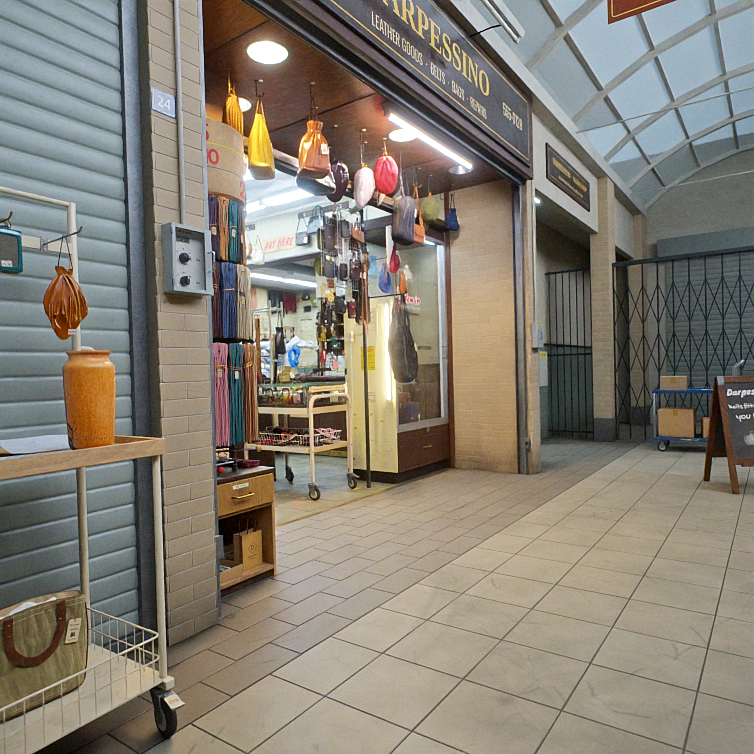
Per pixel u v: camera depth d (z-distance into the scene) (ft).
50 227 5.909
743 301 27.573
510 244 16.936
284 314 42.036
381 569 9.096
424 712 5.272
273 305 41.121
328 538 10.869
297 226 21.436
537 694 5.513
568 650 6.348
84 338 6.183
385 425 15.990
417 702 5.434
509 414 17.109
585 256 30.744
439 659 6.228
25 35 5.733
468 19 12.514
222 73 10.603
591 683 5.684
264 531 8.998
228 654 6.465
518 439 16.896
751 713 5.127
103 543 6.329
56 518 5.929
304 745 4.852
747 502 12.772
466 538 10.634
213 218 8.119
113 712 5.406
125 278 6.582
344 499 14.170
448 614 7.364
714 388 14.423
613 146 22.520
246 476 8.424
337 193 13.081
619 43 16.905
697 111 22.780
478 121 13.243
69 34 6.091
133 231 6.596
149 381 6.743
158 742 4.953
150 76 6.570
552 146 18.646
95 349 6.286
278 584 8.568
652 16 16.306
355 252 15.039
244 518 9.257
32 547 5.728
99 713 4.513
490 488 14.980
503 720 5.123
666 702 5.330
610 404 23.286
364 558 9.657
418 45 11.029
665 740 4.791
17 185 5.654
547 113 17.228
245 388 8.373
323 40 9.279
